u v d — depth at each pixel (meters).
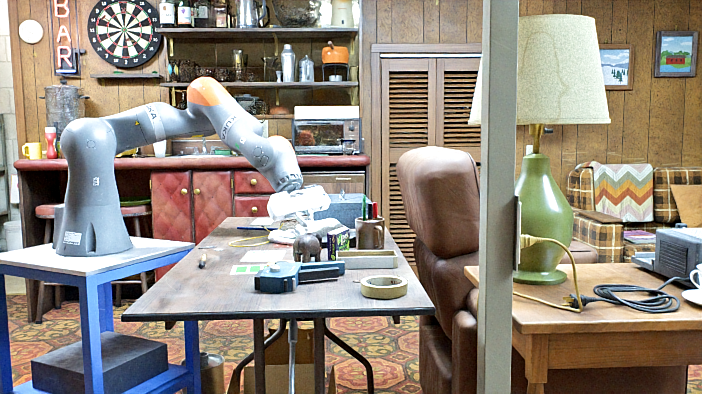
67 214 1.934
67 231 1.925
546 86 1.245
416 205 1.798
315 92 3.773
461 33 3.778
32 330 3.235
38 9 3.649
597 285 1.336
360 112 3.790
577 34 1.258
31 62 3.682
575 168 3.870
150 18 3.645
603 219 3.090
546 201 1.347
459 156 1.725
